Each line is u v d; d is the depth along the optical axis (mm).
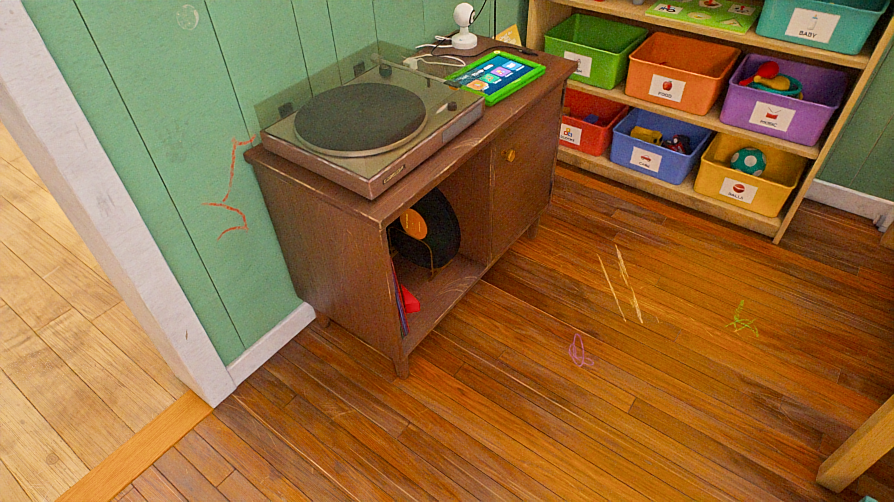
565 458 1363
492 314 1702
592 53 1916
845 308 1675
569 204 2076
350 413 1472
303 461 1379
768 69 1698
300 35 1244
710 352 1576
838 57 1470
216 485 1342
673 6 1731
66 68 895
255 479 1350
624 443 1387
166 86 1042
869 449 1150
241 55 1144
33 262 1938
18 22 805
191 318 1300
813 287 1740
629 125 2181
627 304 1713
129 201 1056
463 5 1522
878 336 1597
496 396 1495
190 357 1348
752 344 1591
